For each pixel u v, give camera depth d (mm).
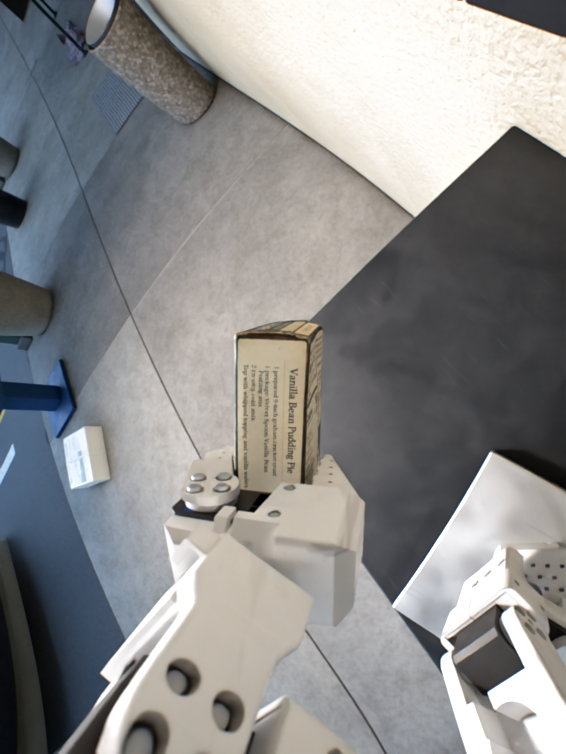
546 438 274
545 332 282
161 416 1626
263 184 1470
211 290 1544
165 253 1730
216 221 1578
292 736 54
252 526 116
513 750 128
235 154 1577
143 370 1719
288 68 716
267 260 1415
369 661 1069
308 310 1307
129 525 1699
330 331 379
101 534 1824
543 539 252
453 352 319
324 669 1140
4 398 1622
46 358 2312
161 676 51
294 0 420
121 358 1822
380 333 354
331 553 104
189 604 69
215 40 993
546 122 264
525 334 290
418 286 339
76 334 2104
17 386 1874
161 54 1402
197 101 1659
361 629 1097
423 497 319
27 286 2175
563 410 270
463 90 321
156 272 1747
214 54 1222
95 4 1319
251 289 1439
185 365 1576
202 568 76
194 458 1506
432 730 945
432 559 293
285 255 1377
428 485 319
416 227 344
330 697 1116
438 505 312
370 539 338
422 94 395
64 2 3145
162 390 1637
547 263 284
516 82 254
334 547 104
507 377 295
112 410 1826
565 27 127
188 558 116
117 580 1737
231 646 63
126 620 1689
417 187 811
